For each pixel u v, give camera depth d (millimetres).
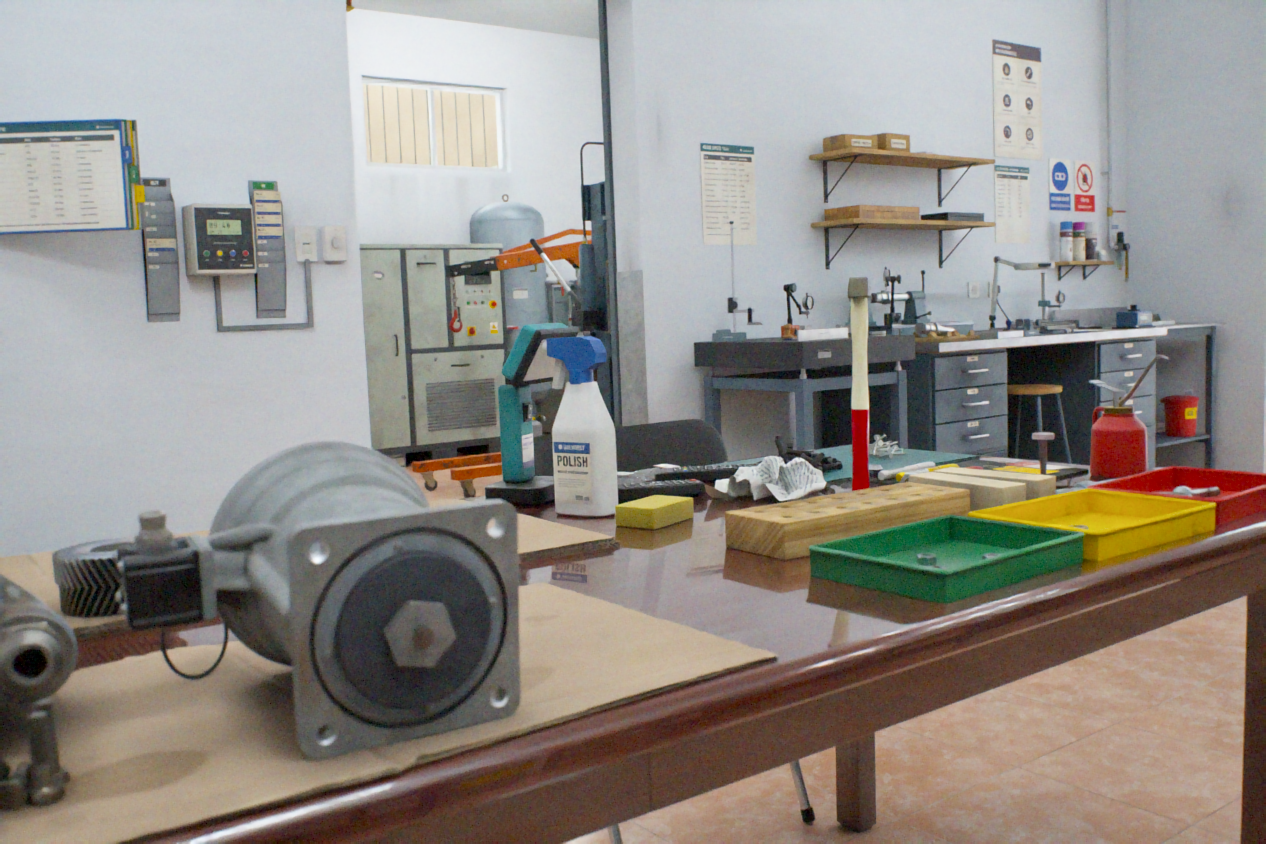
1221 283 6277
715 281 4865
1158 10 6416
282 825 661
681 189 4731
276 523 825
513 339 9111
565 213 10052
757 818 2332
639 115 4585
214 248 3525
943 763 2571
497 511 769
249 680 899
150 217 3290
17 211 3224
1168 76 6407
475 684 779
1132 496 1421
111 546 1149
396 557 731
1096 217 6502
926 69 5580
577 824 875
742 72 4890
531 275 9134
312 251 3820
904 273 5564
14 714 835
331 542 713
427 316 8260
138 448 3537
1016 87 5999
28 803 673
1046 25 6133
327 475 850
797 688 901
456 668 760
